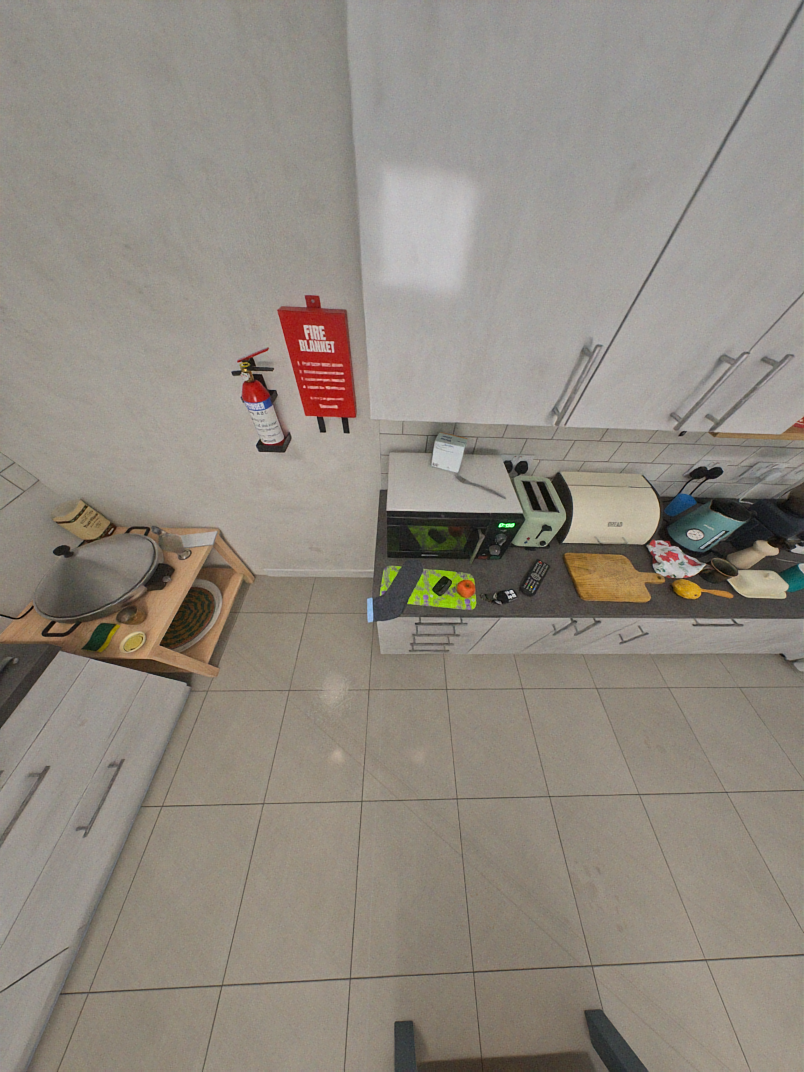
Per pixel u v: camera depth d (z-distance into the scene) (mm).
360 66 312
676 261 444
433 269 449
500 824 1215
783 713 1544
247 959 973
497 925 1043
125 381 885
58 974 913
